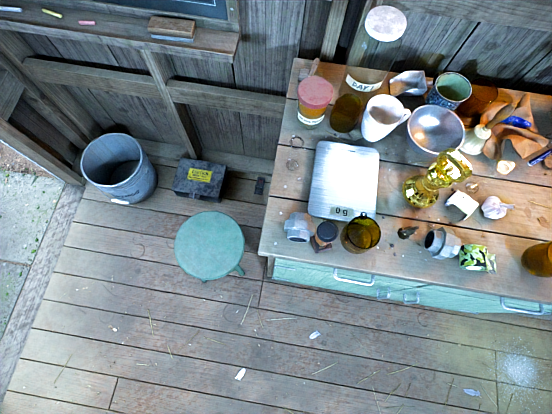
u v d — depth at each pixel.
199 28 0.859
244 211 1.695
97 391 1.411
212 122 1.496
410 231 0.720
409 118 0.784
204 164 1.674
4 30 1.093
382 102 0.784
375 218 0.768
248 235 1.654
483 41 0.872
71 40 1.138
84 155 1.489
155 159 1.784
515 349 1.499
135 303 1.534
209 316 1.521
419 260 0.737
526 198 0.792
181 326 1.505
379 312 1.542
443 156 0.660
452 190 0.792
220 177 1.652
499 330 1.525
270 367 1.455
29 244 1.613
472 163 0.821
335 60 1.022
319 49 0.991
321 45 0.976
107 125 1.698
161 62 1.095
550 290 0.720
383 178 0.802
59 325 1.496
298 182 0.794
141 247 1.623
